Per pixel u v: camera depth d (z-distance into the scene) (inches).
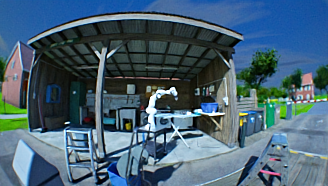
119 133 134.55
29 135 39.27
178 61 146.18
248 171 38.35
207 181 43.64
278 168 28.97
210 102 129.61
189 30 87.24
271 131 95.10
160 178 49.84
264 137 84.96
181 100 199.46
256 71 498.50
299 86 544.15
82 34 75.55
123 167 32.15
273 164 35.62
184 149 93.04
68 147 34.68
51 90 92.08
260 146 68.29
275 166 32.53
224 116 99.58
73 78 154.50
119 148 87.30
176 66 162.74
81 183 29.52
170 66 162.84
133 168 30.62
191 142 110.90
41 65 71.24
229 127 89.63
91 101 170.54
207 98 137.66
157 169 59.82
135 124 166.81
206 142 106.99
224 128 97.14
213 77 123.97
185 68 168.37
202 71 153.38
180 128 168.37
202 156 75.83
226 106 97.76
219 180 42.18
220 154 74.70
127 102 178.79
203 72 150.47
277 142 22.52
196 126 166.33
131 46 109.06
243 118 83.70
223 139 95.82
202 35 92.72
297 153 27.68
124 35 78.27
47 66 83.70
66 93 134.46
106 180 39.89
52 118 83.83
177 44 109.11
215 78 119.77
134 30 85.32
